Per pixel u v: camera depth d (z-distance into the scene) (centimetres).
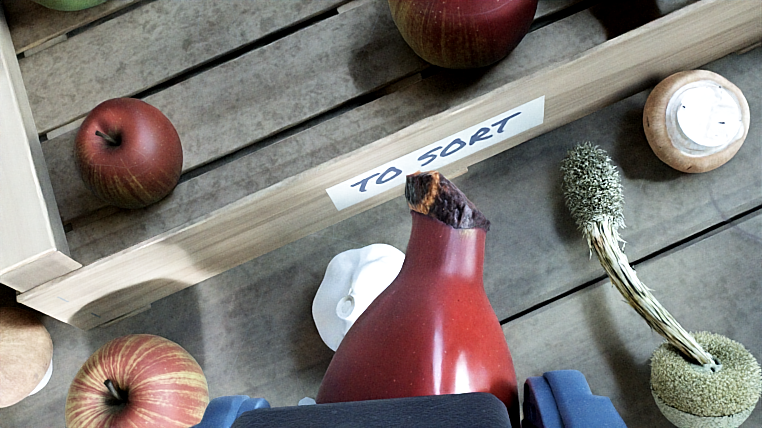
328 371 17.3
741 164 43.3
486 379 16.5
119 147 42.9
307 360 43.4
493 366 16.7
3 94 39.3
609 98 43.5
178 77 50.1
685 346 37.4
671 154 41.9
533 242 43.6
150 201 44.8
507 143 43.7
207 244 40.8
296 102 47.5
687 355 37.7
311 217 42.6
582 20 46.5
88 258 46.2
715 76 41.6
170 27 50.4
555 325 42.1
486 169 45.3
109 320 44.6
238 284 45.3
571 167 42.9
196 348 44.5
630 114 45.1
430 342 16.3
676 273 42.0
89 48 50.7
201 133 47.7
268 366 43.6
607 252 40.6
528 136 43.9
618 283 39.7
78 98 49.7
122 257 38.6
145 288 42.7
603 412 14.6
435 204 17.9
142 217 46.6
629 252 42.7
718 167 43.4
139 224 46.5
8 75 39.7
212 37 49.7
